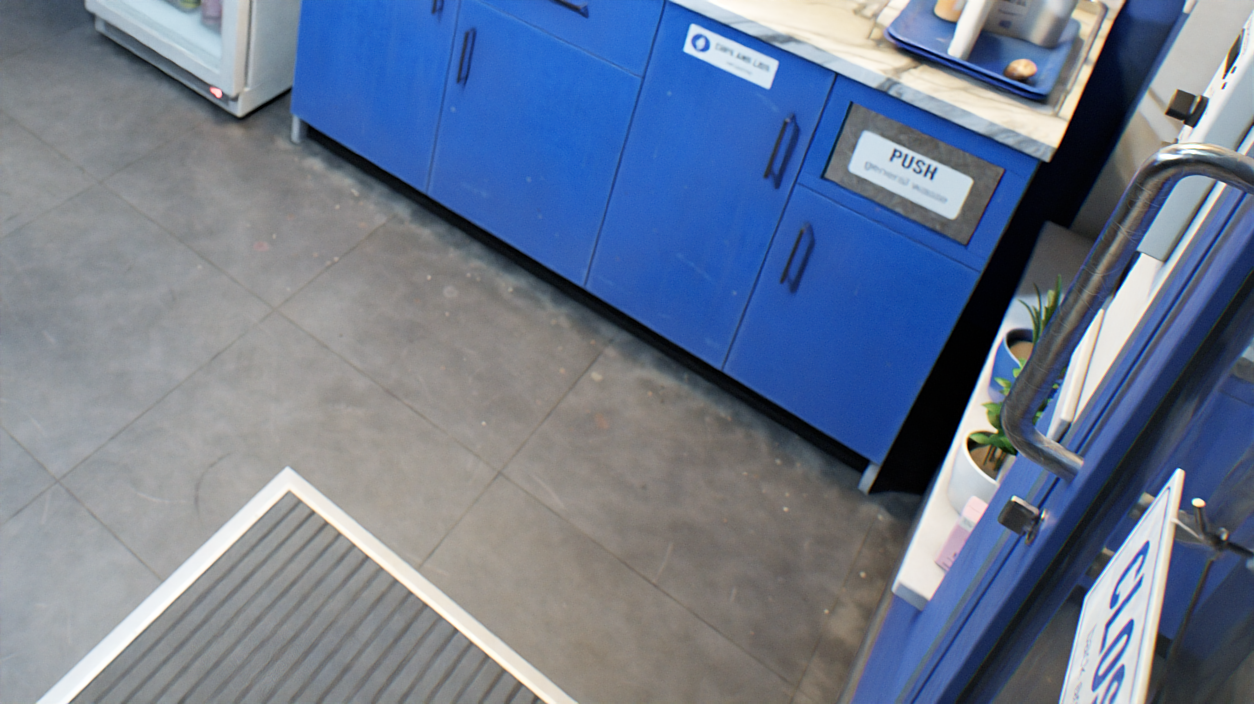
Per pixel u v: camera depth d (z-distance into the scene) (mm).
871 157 1986
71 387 2276
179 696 1783
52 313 2437
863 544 2146
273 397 2304
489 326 2530
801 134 2050
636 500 2180
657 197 2304
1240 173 808
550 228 2520
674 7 2130
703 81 2143
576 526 2118
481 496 2154
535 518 2124
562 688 1858
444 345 2469
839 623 2004
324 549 2024
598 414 2349
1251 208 818
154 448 2173
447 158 2654
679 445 2302
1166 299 945
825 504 2215
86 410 2233
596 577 2034
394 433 2258
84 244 2625
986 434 1584
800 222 2113
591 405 2367
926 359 2042
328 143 3006
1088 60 2005
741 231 2202
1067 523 944
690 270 2313
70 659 1821
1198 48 1916
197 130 3035
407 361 2420
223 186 2849
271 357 2393
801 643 1965
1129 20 2144
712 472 2253
